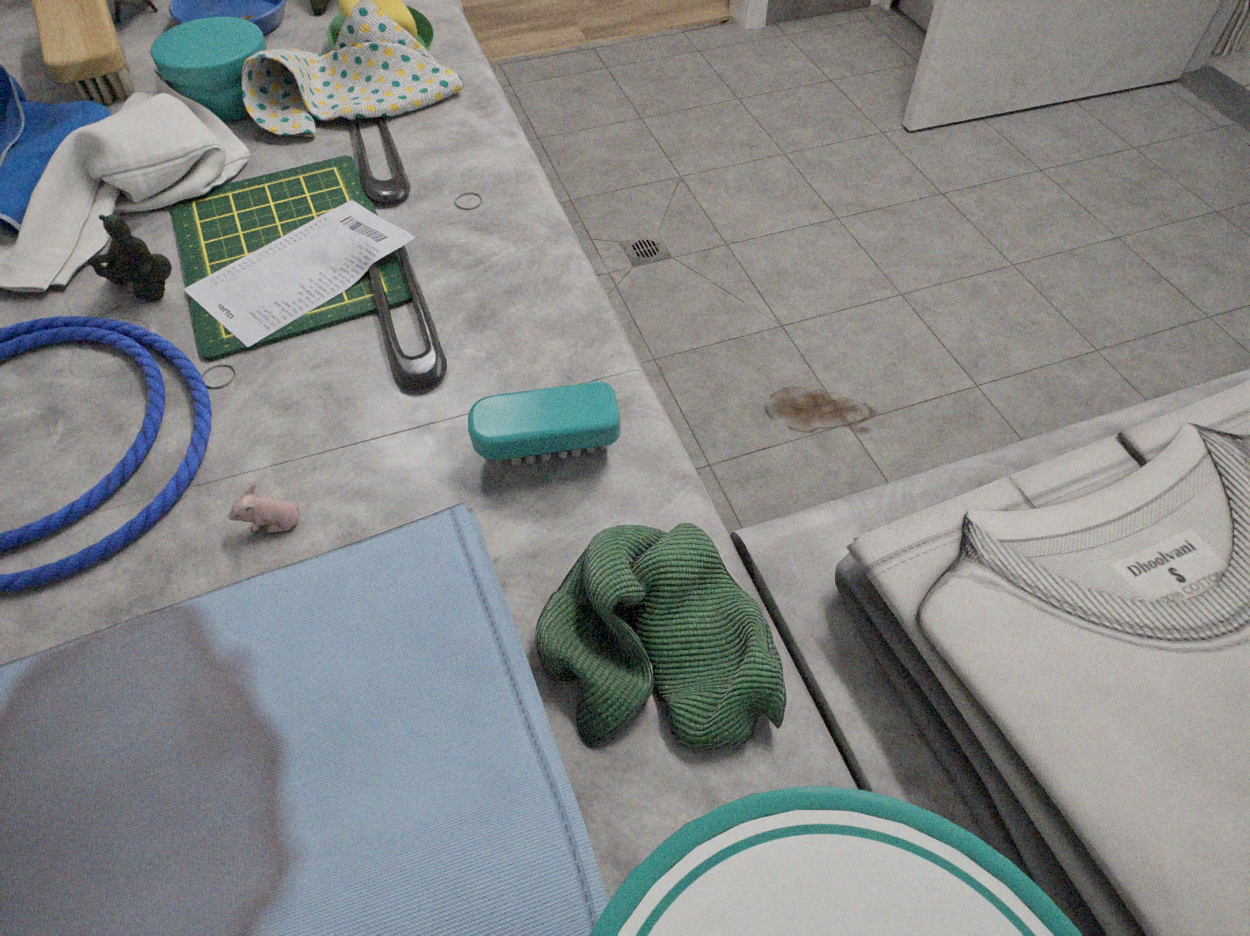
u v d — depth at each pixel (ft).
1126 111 7.703
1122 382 5.624
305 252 1.836
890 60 8.290
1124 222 6.690
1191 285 6.224
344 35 2.230
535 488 1.461
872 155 7.276
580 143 7.401
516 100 7.846
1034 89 7.527
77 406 1.580
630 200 6.885
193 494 1.454
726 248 6.502
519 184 2.013
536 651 1.273
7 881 1.005
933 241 6.549
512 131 2.156
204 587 1.342
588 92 7.931
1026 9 6.853
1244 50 8.397
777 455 5.249
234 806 1.068
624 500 1.445
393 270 1.802
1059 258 6.418
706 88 7.971
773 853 0.644
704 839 0.650
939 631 1.117
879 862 0.640
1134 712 1.066
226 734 1.121
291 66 2.106
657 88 7.973
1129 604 1.171
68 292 1.778
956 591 1.157
